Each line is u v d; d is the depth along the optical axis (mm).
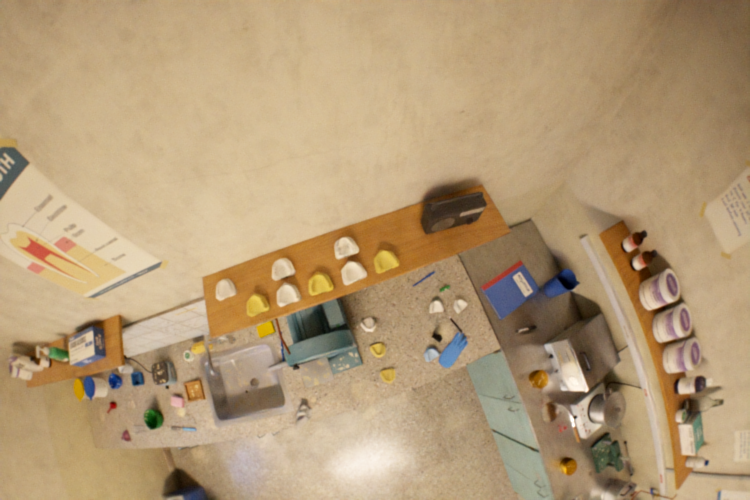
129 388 1140
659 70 502
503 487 1620
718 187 431
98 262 518
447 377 2051
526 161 935
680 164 576
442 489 1656
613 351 1047
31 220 282
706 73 317
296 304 798
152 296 796
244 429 1122
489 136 727
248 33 293
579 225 1245
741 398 289
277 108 435
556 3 348
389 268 831
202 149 436
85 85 205
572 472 936
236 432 1112
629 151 801
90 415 1004
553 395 1190
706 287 545
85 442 847
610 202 996
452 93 541
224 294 792
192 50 273
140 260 608
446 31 393
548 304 1402
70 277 490
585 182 1115
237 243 750
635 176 813
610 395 977
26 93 127
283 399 1340
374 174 716
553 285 1328
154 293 785
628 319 1007
